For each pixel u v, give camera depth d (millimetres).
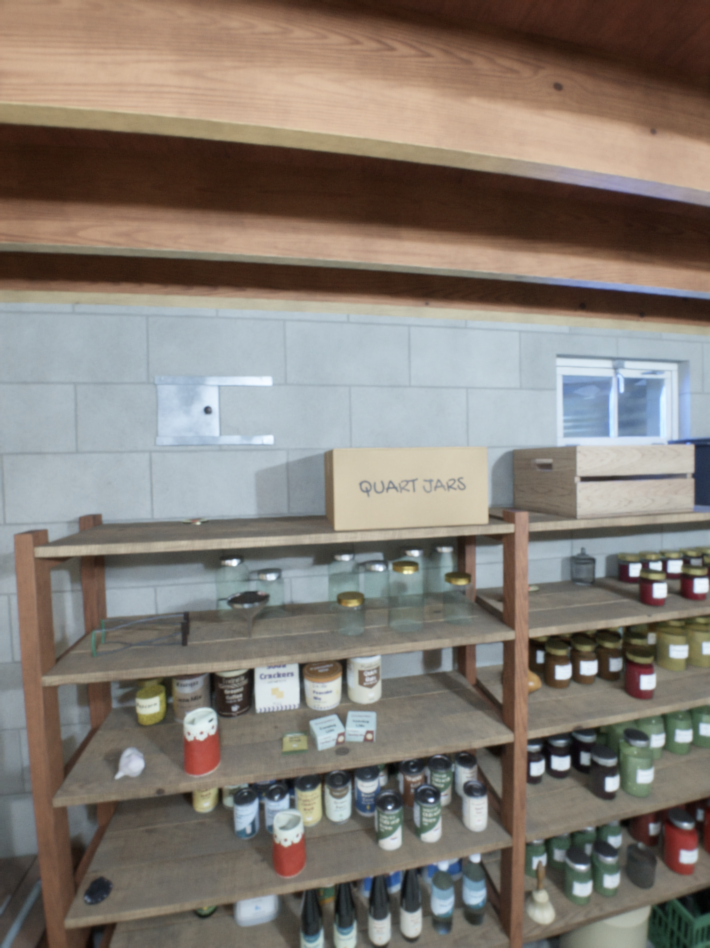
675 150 745
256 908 1141
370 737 1051
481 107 671
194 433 1234
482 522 1062
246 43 599
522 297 1492
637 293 1585
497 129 677
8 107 549
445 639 1023
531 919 1140
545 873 1277
